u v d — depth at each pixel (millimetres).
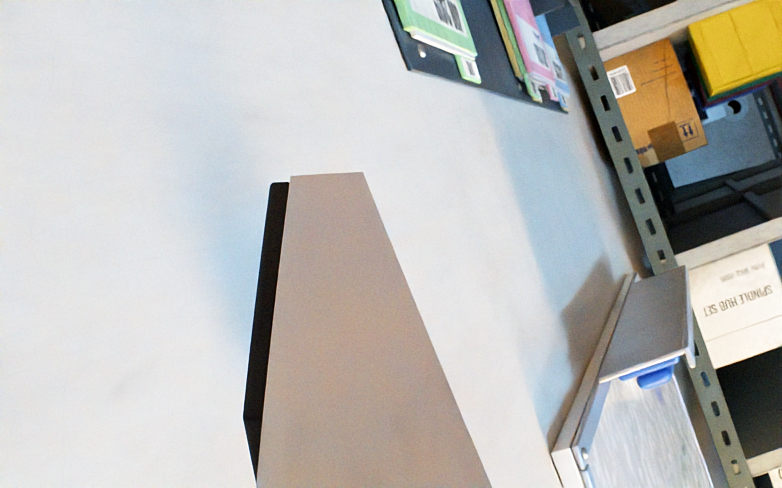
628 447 924
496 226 779
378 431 75
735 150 5585
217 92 368
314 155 447
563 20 1607
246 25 419
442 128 717
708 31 1795
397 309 87
